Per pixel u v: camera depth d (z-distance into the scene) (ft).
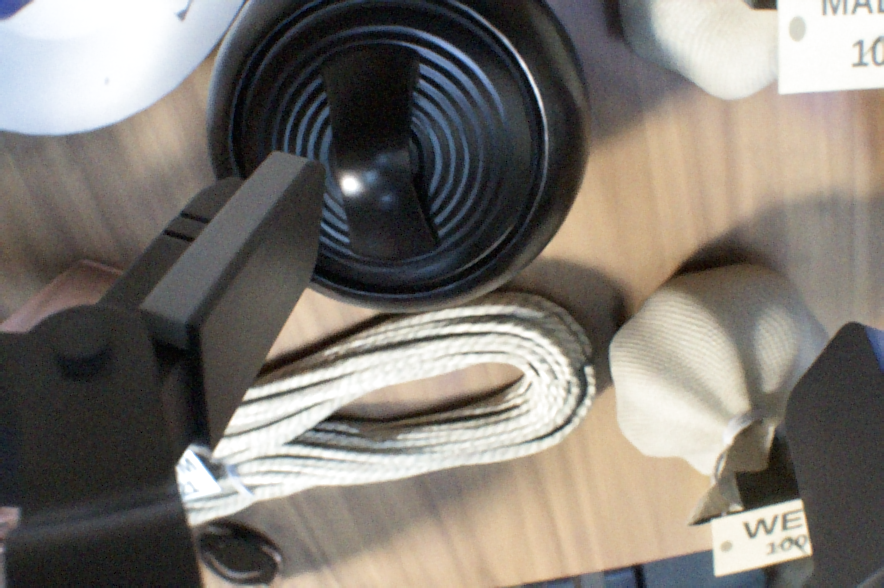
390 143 0.497
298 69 0.522
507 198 0.567
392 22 0.504
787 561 2.708
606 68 0.772
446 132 0.530
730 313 0.751
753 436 0.675
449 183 0.550
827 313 0.905
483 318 0.863
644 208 0.852
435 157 0.539
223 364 0.230
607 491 1.082
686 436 0.765
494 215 0.574
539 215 0.587
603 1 0.736
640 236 0.870
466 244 0.588
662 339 0.795
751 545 0.641
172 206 0.888
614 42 0.757
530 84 0.533
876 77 0.422
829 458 0.273
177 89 0.811
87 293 0.864
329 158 0.543
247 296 0.236
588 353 0.923
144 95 0.750
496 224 0.580
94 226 0.908
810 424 0.298
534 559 1.169
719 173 0.823
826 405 0.289
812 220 0.842
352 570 1.212
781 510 0.616
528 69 0.525
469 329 0.861
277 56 0.524
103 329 0.177
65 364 0.170
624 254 0.884
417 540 1.161
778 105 0.775
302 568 1.220
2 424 0.170
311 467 0.984
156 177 0.869
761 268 0.814
